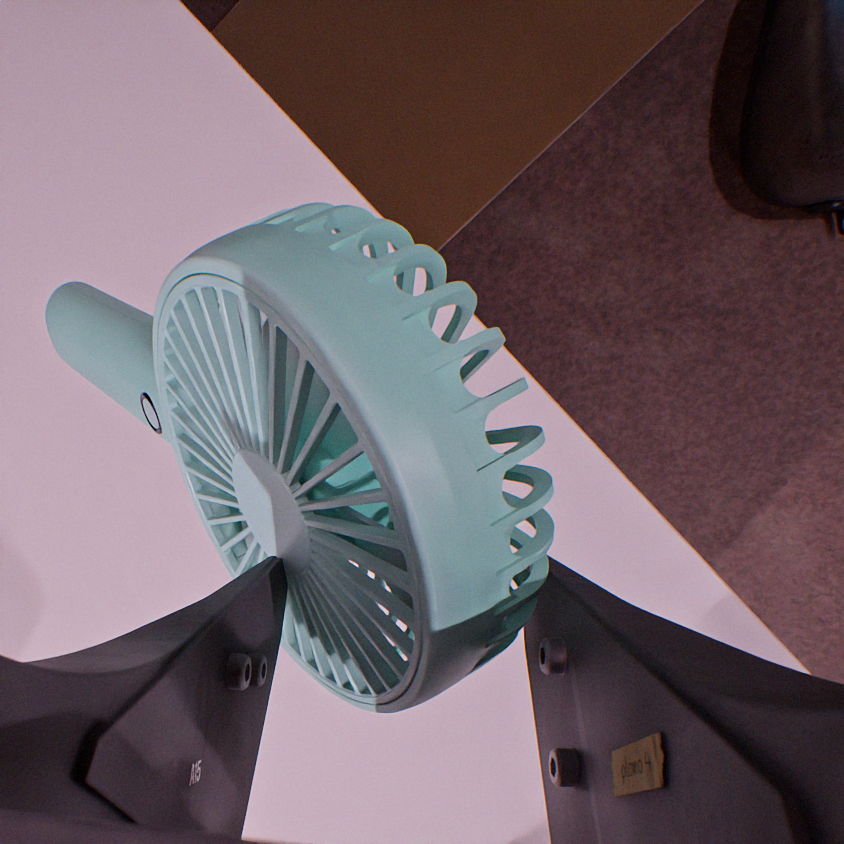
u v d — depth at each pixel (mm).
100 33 415
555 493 374
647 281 1005
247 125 399
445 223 1047
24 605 447
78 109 421
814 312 962
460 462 93
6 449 444
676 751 65
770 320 974
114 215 420
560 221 1027
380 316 92
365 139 1066
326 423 102
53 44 422
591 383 1029
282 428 119
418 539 95
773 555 989
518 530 120
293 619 160
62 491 437
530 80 1010
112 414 427
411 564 100
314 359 94
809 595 982
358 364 91
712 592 360
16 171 432
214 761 104
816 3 838
